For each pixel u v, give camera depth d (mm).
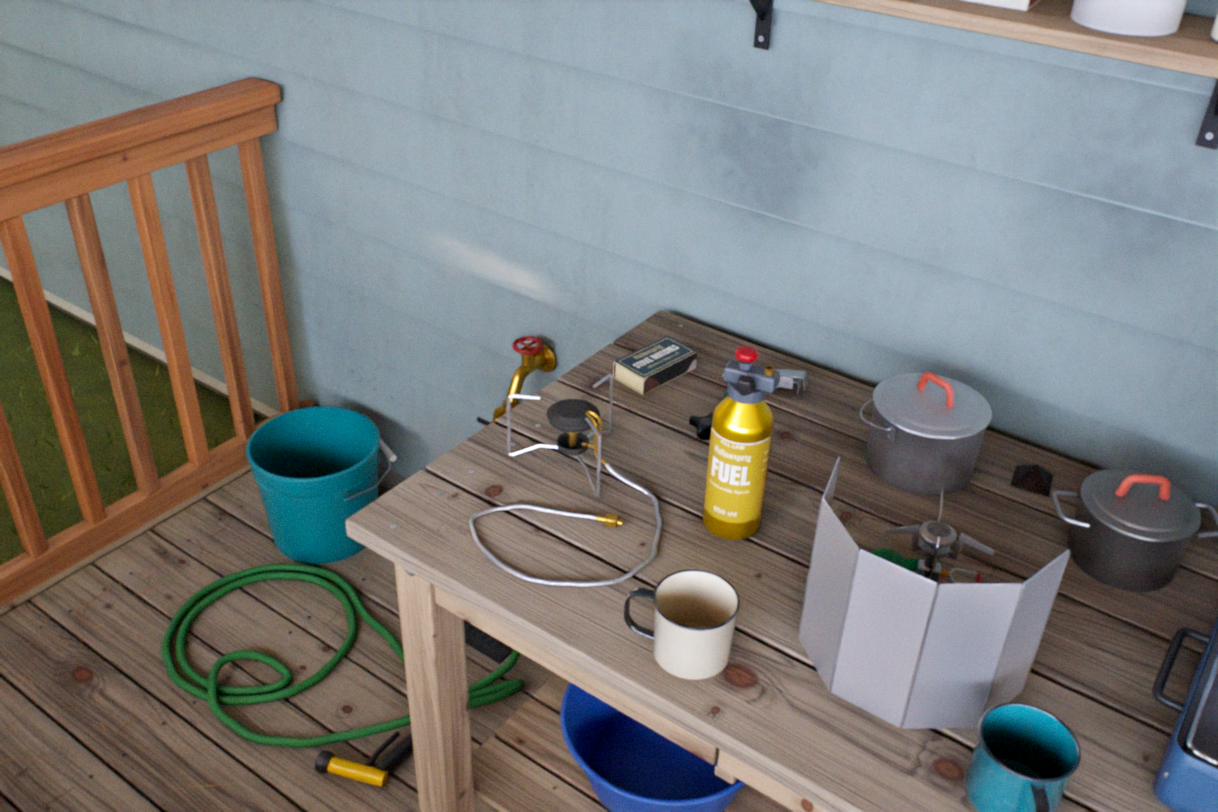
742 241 1768
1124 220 1412
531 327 2146
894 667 1116
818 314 1734
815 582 1185
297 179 2373
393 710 2112
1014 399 1612
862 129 1555
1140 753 1132
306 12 2138
